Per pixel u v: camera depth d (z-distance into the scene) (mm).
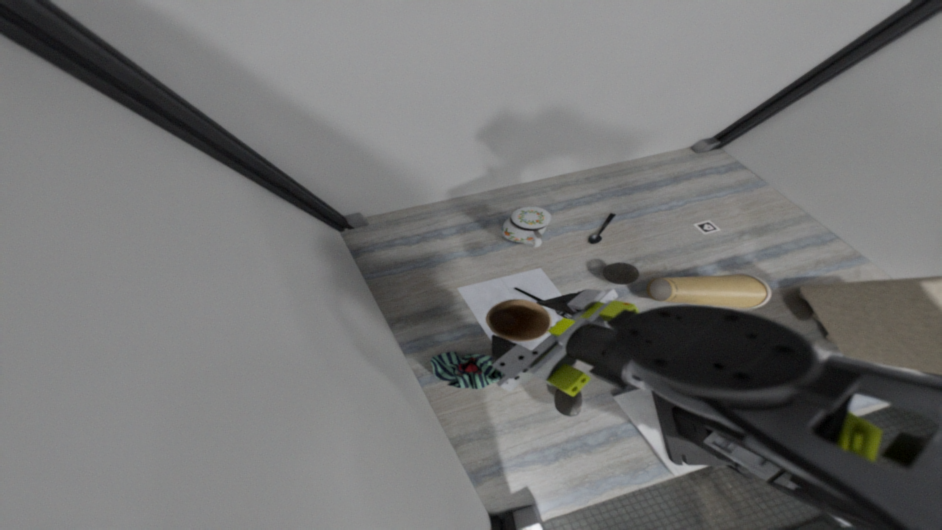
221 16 198
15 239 115
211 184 268
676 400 121
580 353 205
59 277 121
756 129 600
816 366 80
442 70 289
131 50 205
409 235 593
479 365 460
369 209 577
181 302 166
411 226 602
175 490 114
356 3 211
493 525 393
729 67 406
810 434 92
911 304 350
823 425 106
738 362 91
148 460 112
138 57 210
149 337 139
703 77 414
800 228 593
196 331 164
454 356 488
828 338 497
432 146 415
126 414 114
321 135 337
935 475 74
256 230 293
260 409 172
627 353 115
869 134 472
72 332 114
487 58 288
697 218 604
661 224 599
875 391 94
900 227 501
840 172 527
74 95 185
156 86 226
